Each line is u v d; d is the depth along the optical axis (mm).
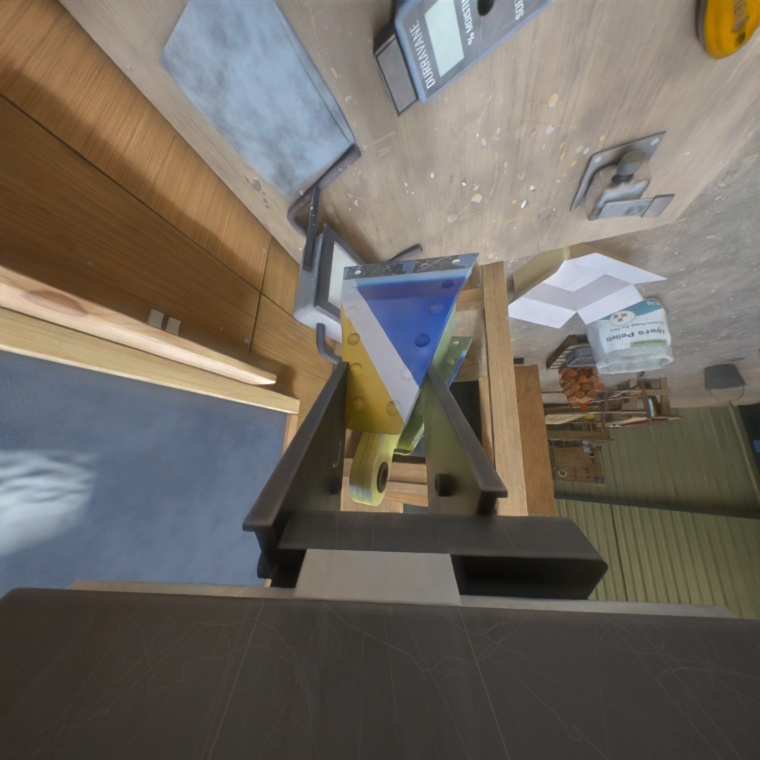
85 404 212
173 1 212
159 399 262
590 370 2773
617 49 225
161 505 260
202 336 325
